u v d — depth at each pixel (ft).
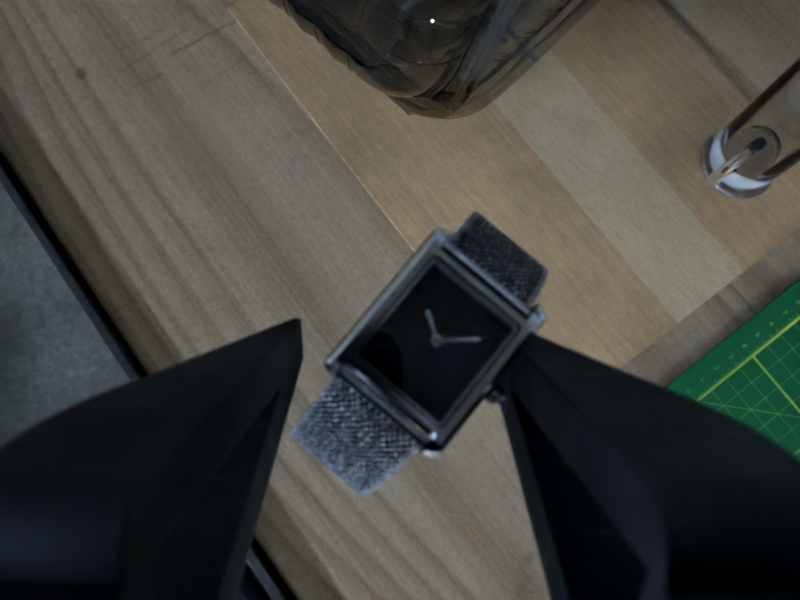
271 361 0.401
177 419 0.292
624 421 0.293
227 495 0.372
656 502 0.234
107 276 1.203
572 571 0.342
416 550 1.112
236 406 0.340
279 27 1.309
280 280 1.209
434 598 1.096
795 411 1.171
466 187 1.244
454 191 1.242
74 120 1.269
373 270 1.218
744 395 1.174
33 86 1.282
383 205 1.232
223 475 0.382
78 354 4.273
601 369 0.360
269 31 1.306
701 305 1.219
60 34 1.308
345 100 1.277
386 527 1.119
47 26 1.312
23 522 0.229
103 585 0.231
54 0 1.325
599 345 1.184
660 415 0.298
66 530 0.228
